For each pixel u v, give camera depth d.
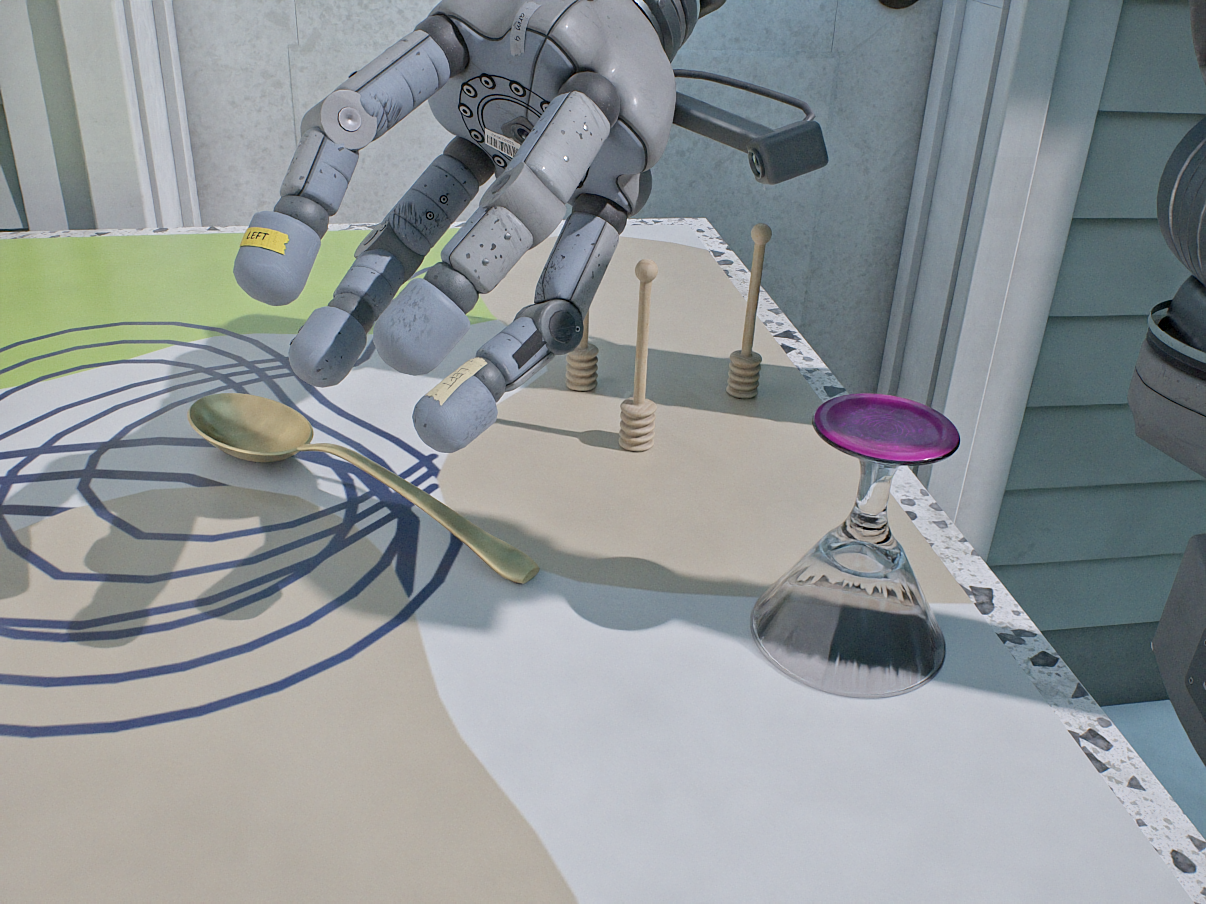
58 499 0.547
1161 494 1.373
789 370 0.719
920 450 0.408
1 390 0.652
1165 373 0.594
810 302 1.297
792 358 0.739
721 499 0.573
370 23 1.071
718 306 0.816
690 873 0.361
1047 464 1.315
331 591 0.490
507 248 0.349
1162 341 0.595
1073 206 1.143
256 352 0.713
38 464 0.577
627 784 0.395
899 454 0.404
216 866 0.355
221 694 0.428
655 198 1.202
